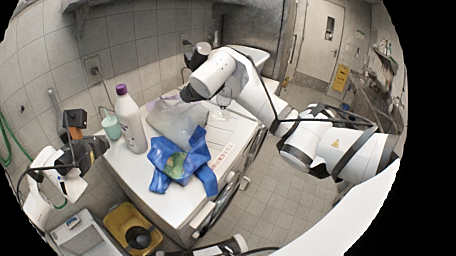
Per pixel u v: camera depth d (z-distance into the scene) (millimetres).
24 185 304
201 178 480
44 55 382
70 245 427
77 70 540
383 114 802
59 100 501
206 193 455
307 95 2813
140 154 578
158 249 793
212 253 404
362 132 158
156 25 805
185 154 558
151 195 438
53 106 480
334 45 2333
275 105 301
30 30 276
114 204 950
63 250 306
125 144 614
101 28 563
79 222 597
